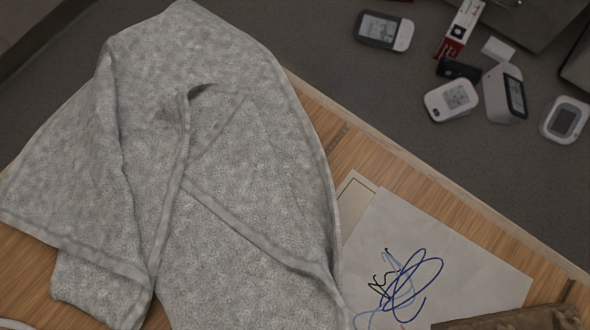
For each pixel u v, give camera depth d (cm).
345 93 128.9
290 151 40.0
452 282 36.4
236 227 34.9
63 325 35.0
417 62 132.9
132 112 41.5
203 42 44.3
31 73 131.0
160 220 34.7
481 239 37.8
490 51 132.1
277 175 38.0
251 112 39.8
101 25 137.3
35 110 126.5
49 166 39.5
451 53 127.3
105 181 35.1
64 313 35.4
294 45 134.9
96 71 40.7
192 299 33.0
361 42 135.4
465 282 36.4
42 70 131.4
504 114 120.3
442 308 35.7
